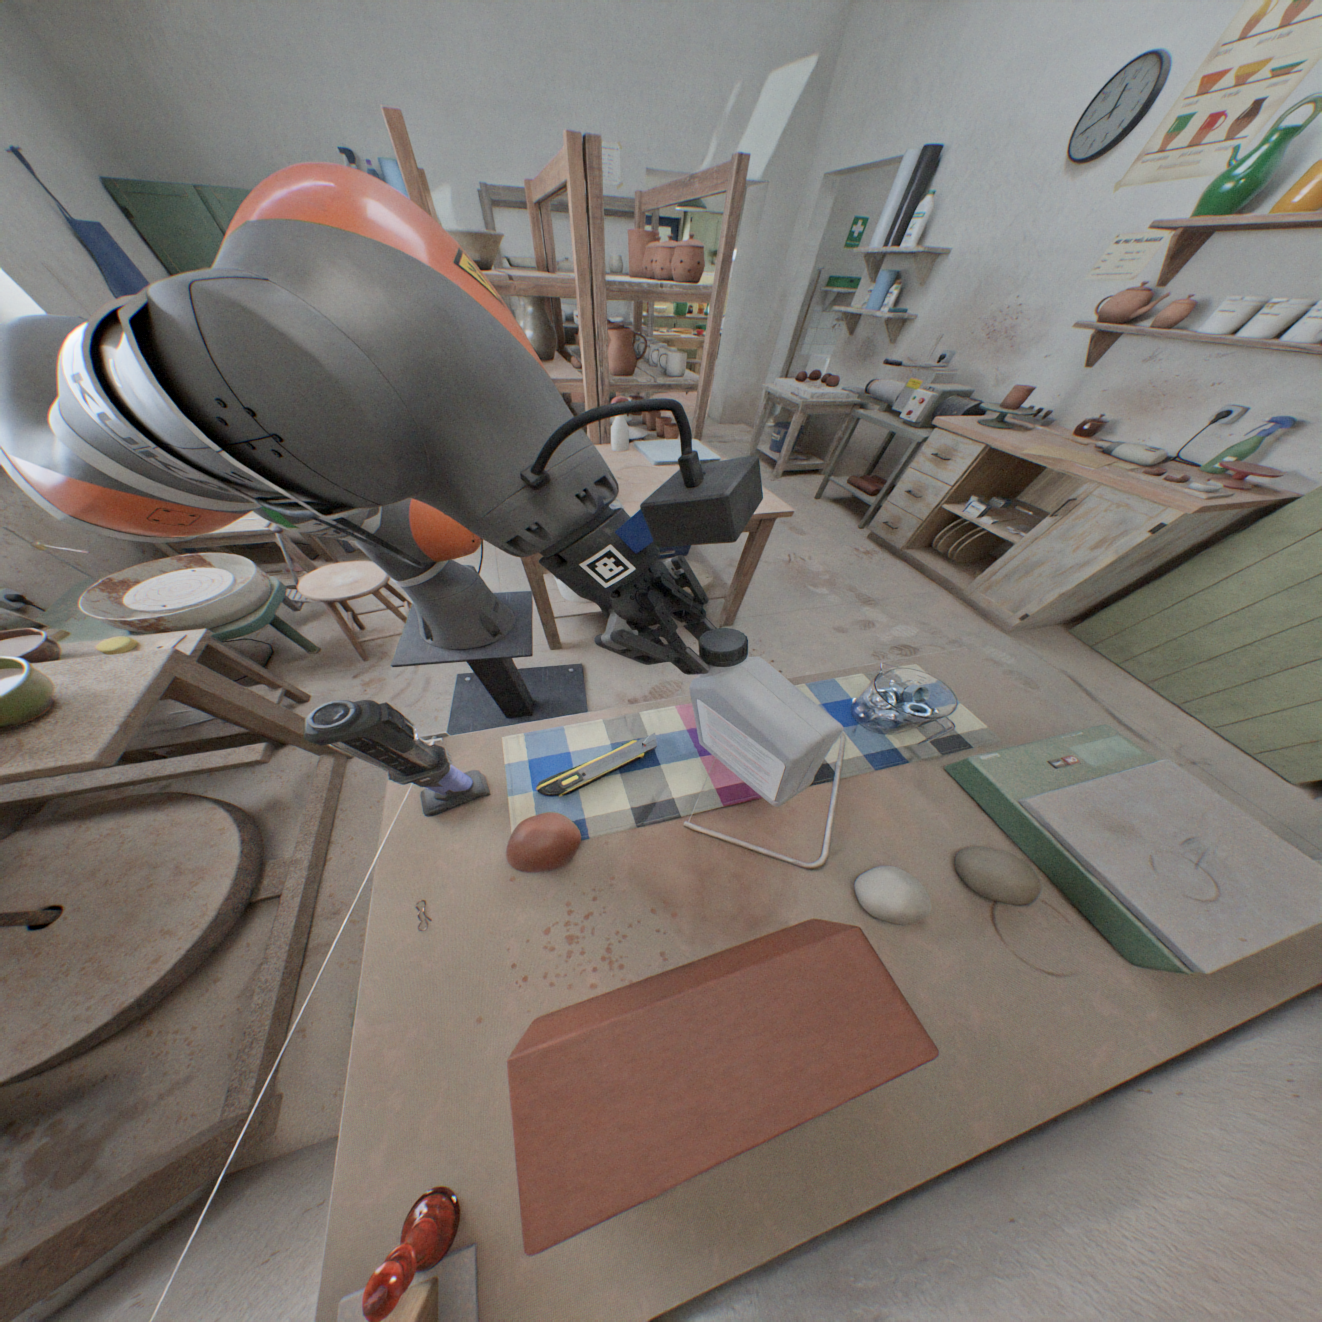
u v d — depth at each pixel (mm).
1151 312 1702
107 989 824
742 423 4783
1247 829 533
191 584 1369
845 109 2706
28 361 295
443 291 157
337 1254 320
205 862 1000
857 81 2588
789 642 1955
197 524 361
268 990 901
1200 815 545
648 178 5091
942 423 2064
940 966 473
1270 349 1466
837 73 2696
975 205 2174
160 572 1449
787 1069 332
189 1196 718
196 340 136
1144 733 1640
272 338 133
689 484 195
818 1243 345
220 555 1478
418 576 828
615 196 2688
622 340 1586
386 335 149
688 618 344
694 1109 314
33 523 1489
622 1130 304
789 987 370
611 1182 287
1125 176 1676
